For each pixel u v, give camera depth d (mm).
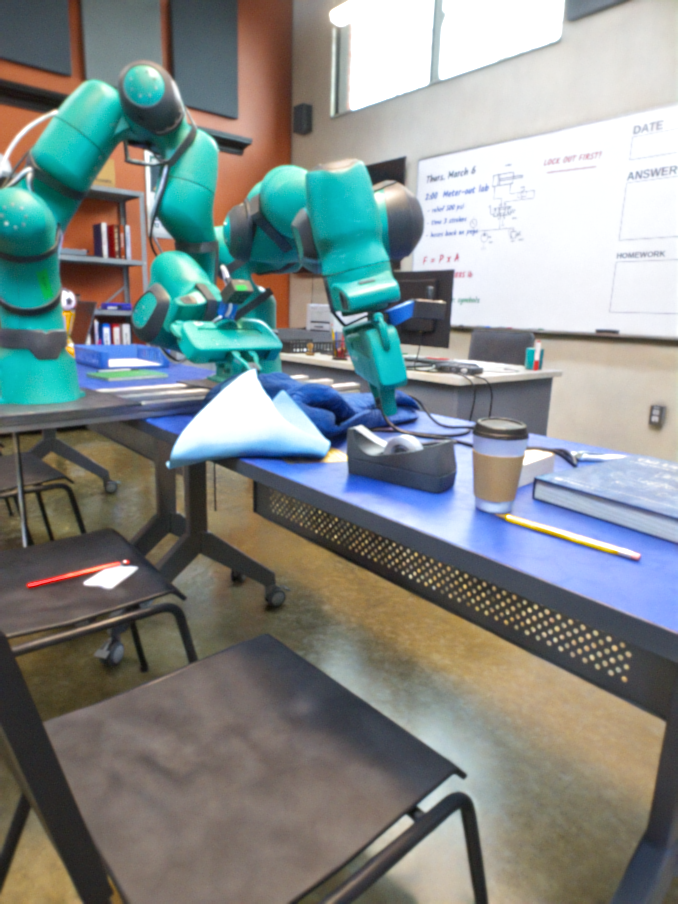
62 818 379
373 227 734
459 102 4229
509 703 1560
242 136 5295
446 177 4378
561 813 1219
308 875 586
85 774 693
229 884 570
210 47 5003
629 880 762
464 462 964
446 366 2522
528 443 1123
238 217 1125
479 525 679
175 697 847
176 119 1085
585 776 1320
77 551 1319
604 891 1057
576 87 3590
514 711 1529
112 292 4933
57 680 1593
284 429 927
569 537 637
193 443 941
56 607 1084
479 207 4195
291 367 3199
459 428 1218
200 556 2408
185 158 1109
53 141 1079
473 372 2438
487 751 1386
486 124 4086
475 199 4212
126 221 4845
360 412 1137
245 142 5330
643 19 3266
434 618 1981
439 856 1114
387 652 1774
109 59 4535
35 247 1067
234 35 5113
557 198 3753
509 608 1148
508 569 573
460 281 4399
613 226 3513
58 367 1174
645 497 702
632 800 1258
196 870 582
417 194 4604
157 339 1144
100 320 4916
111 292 4928
